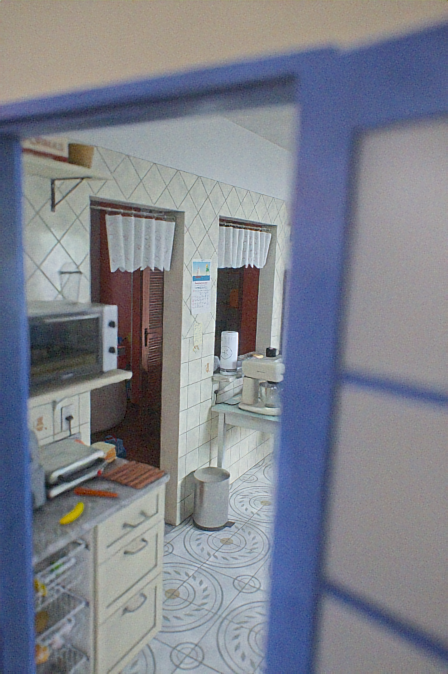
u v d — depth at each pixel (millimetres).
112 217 2617
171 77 796
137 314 5694
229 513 3577
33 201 2078
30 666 1432
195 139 3041
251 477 4173
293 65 694
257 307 4426
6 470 1280
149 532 2140
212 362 3540
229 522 3389
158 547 2215
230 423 3551
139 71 828
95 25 863
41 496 1822
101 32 858
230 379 3492
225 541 3226
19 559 1351
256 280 4876
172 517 3387
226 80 749
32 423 2210
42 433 2266
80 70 892
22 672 1408
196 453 3495
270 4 702
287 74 707
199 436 3504
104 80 868
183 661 2264
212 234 3337
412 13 613
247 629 2473
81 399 2455
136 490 2019
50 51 923
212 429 3656
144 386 4919
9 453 1282
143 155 2645
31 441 1761
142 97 839
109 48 854
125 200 2561
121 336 7237
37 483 1798
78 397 2436
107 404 4977
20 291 1253
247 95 778
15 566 1342
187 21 772
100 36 860
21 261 1245
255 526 3419
